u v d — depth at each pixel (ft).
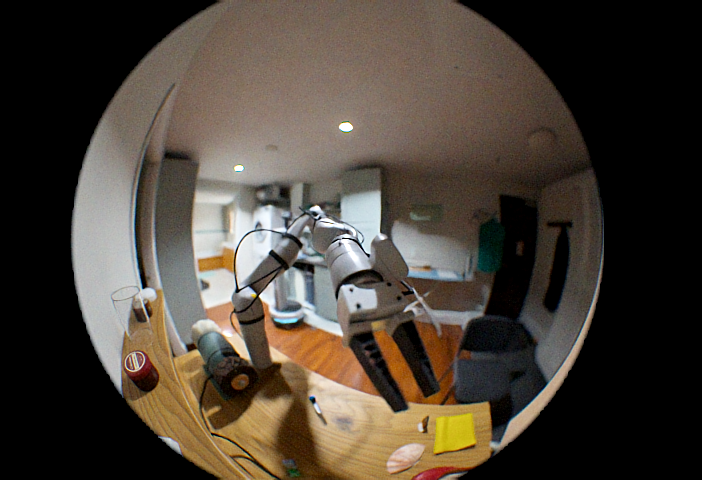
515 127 1.138
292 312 6.145
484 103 1.179
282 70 1.356
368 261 0.673
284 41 0.745
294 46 0.883
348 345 0.445
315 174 7.375
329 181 8.521
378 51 0.984
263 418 0.631
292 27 0.507
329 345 5.157
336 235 1.047
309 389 1.144
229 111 2.051
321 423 0.701
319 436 0.542
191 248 3.679
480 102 1.221
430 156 4.306
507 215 4.112
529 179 2.621
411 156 4.625
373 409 0.861
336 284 0.637
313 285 7.551
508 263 4.161
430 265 5.721
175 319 2.760
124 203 0.400
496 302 4.429
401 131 3.234
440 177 5.719
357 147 4.471
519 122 0.912
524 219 3.518
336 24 0.526
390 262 0.647
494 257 4.073
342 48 0.993
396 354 4.431
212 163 4.441
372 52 1.024
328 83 1.807
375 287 0.574
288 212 6.301
